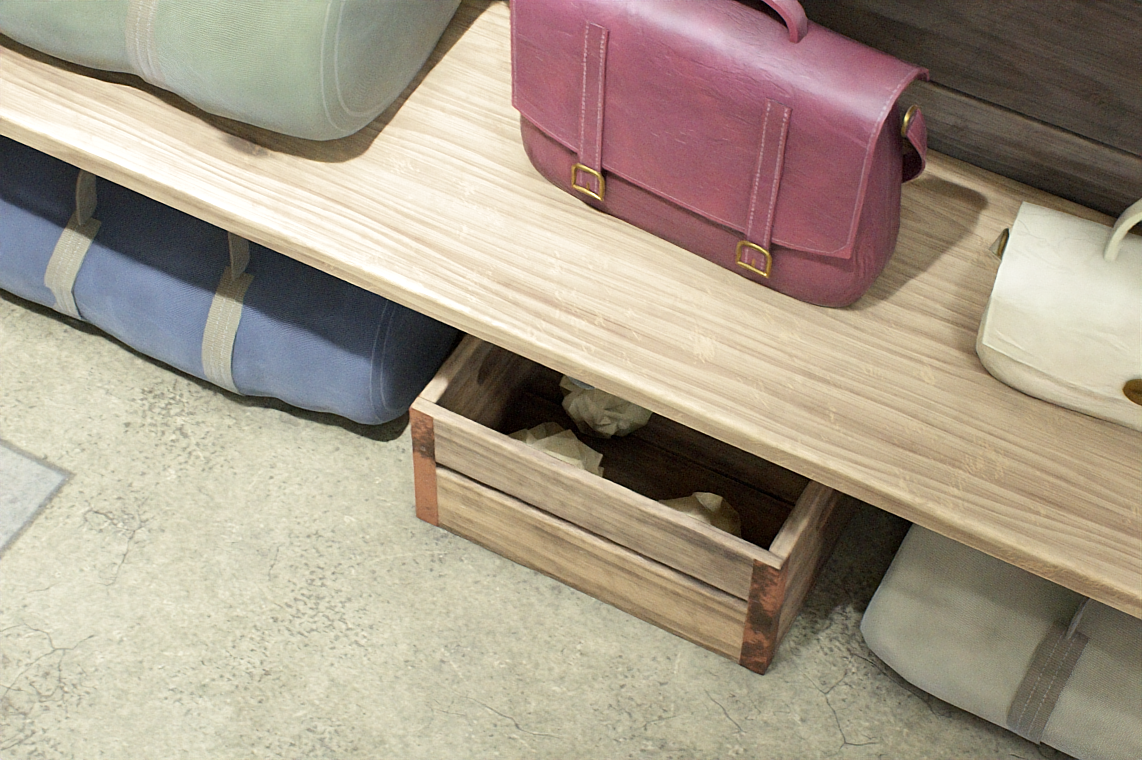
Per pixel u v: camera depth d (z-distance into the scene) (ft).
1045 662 5.547
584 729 5.857
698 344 5.196
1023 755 5.828
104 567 6.173
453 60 5.843
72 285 6.469
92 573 6.159
